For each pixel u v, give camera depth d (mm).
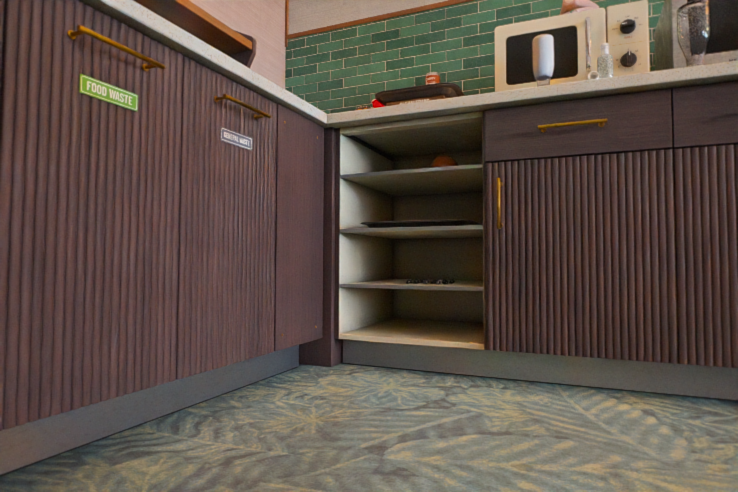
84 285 923
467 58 2203
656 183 1373
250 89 1407
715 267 1306
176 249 1134
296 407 1270
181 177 1156
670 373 1400
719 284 1302
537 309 1483
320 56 2512
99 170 956
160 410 1177
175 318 1128
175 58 1139
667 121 1366
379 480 847
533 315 1487
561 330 1454
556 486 826
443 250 2201
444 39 2250
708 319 1307
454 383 1529
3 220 793
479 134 1892
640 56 1483
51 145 868
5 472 857
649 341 1360
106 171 973
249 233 1386
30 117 835
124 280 1003
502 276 1528
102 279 958
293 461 926
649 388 1419
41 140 852
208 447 994
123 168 1009
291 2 2611
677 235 1345
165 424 1132
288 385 1496
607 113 1428
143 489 808
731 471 885
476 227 1589
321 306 1763
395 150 2171
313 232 1718
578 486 826
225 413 1217
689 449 990
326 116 1747
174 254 1129
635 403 1315
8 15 805
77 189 913
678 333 1337
